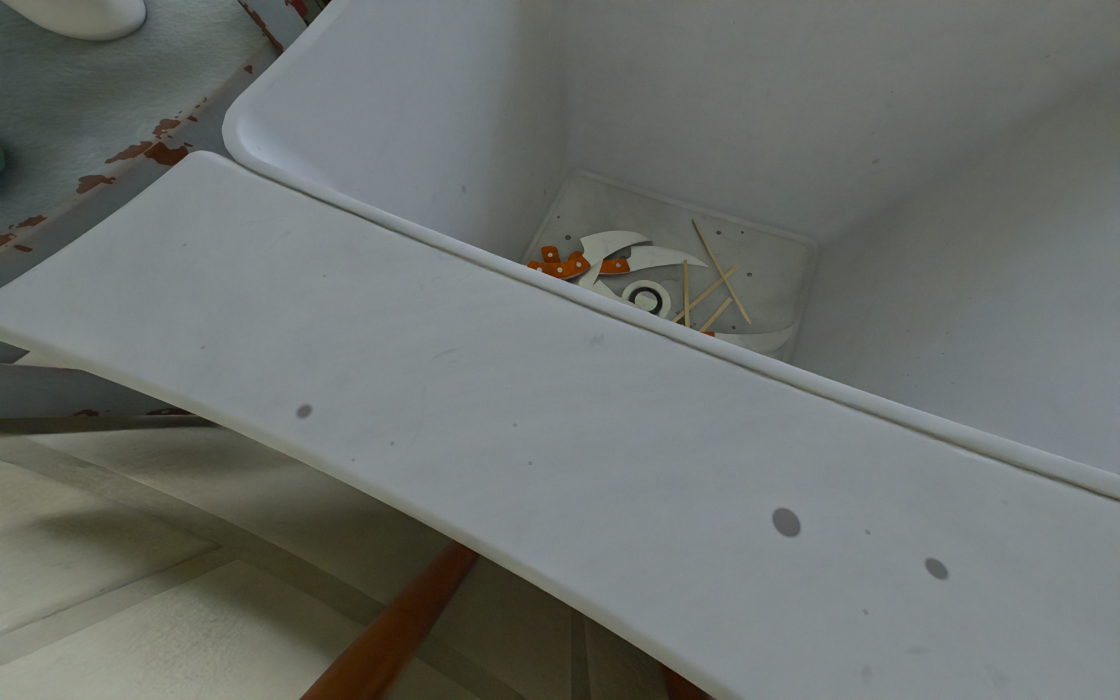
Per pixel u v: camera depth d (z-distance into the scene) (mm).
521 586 194
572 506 92
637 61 364
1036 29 274
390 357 107
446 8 214
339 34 166
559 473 94
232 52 183
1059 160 263
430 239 123
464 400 102
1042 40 277
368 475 96
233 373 107
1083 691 81
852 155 366
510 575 200
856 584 85
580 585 86
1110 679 82
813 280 445
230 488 175
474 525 91
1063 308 218
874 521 90
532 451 97
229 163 136
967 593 85
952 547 88
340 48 167
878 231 378
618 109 415
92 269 119
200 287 117
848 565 87
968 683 81
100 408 183
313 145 169
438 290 115
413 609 106
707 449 96
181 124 169
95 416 202
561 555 88
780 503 91
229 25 189
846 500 91
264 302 115
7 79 173
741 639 82
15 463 154
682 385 102
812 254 467
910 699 80
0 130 164
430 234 123
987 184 296
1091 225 229
